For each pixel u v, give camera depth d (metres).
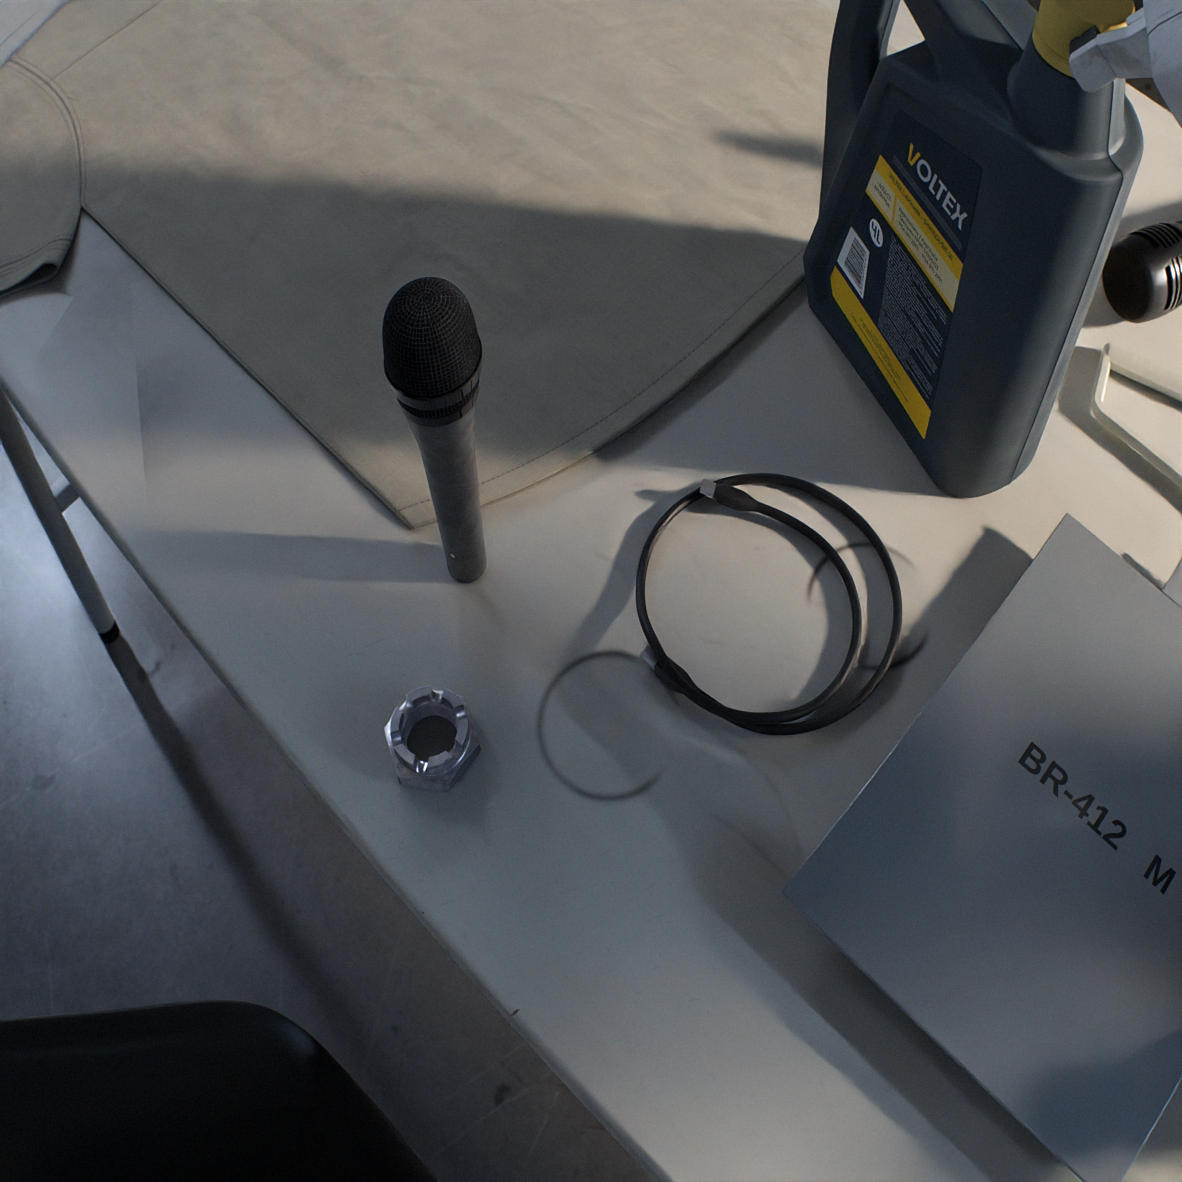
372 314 0.819
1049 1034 0.558
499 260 0.838
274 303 0.830
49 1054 0.630
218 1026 0.636
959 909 0.592
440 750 0.668
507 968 0.609
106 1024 0.632
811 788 0.648
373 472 0.754
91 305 0.848
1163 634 0.660
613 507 0.739
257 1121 0.670
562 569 0.720
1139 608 0.669
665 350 0.791
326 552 0.733
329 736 0.674
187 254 0.860
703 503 0.738
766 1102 0.570
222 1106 0.659
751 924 0.614
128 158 0.923
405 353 0.574
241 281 0.843
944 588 0.703
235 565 0.731
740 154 0.883
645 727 0.670
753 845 0.635
